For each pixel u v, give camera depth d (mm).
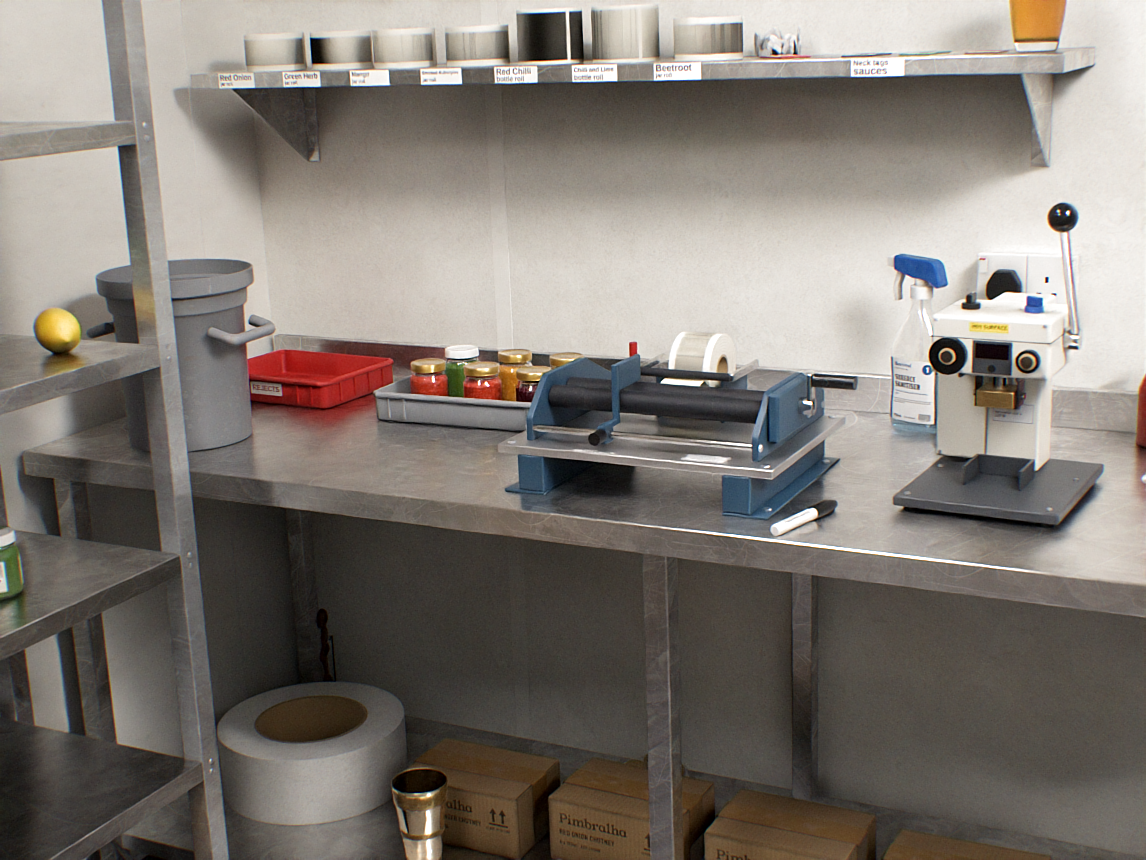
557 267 2779
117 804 2211
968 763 2654
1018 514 1969
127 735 2830
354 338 3014
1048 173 2363
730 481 2046
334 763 2698
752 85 2538
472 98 2773
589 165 2703
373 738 2755
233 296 2463
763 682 2794
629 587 2872
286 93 2882
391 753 2781
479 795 2576
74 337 2122
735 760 2859
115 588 2137
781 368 2620
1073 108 2325
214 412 2477
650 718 2145
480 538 2995
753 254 2607
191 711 2316
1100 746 2543
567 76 2417
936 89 2408
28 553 2277
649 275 2702
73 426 2649
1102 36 2283
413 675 3150
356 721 2911
